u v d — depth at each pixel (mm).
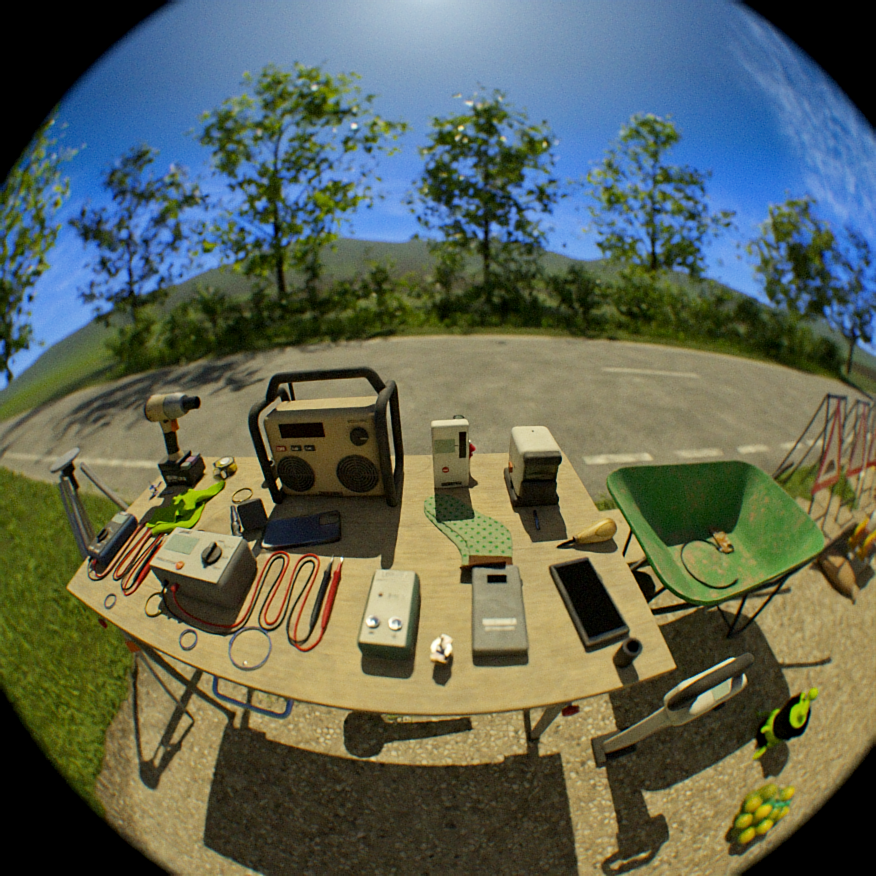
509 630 367
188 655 284
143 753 315
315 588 443
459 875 262
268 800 412
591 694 287
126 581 353
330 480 608
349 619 399
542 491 598
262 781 474
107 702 401
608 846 280
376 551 523
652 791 426
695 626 988
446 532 564
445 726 782
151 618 313
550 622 394
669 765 494
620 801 434
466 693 307
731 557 918
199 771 397
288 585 437
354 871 237
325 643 359
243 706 270
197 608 363
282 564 475
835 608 671
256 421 532
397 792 549
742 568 855
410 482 707
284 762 569
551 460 566
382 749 689
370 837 379
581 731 716
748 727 470
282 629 368
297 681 300
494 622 380
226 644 323
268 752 586
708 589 820
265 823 320
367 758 652
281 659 324
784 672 584
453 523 582
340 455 582
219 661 295
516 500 615
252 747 583
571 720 762
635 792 447
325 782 541
